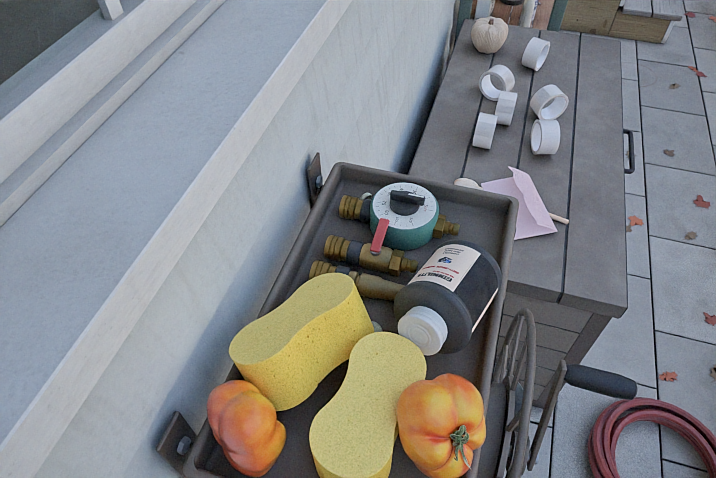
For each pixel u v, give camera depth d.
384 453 0.458
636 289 1.858
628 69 2.761
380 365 0.513
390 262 0.643
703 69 2.755
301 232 0.671
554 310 1.200
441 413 0.447
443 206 0.740
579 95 1.597
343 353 0.546
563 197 1.317
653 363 1.673
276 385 0.503
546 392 1.496
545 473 1.463
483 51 1.734
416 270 0.650
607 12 2.887
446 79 1.661
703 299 1.827
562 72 1.679
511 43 1.797
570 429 1.541
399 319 0.564
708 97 2.593
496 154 1.425
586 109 1.551
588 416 1.566
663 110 2.528
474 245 0.581
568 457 1.489
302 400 0.518
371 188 0.764
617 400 1.596
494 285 0.573
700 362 1.673
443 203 0.742
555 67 1.698
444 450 0.447
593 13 2.913
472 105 1.570
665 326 1.759
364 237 0.705
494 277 0.574
